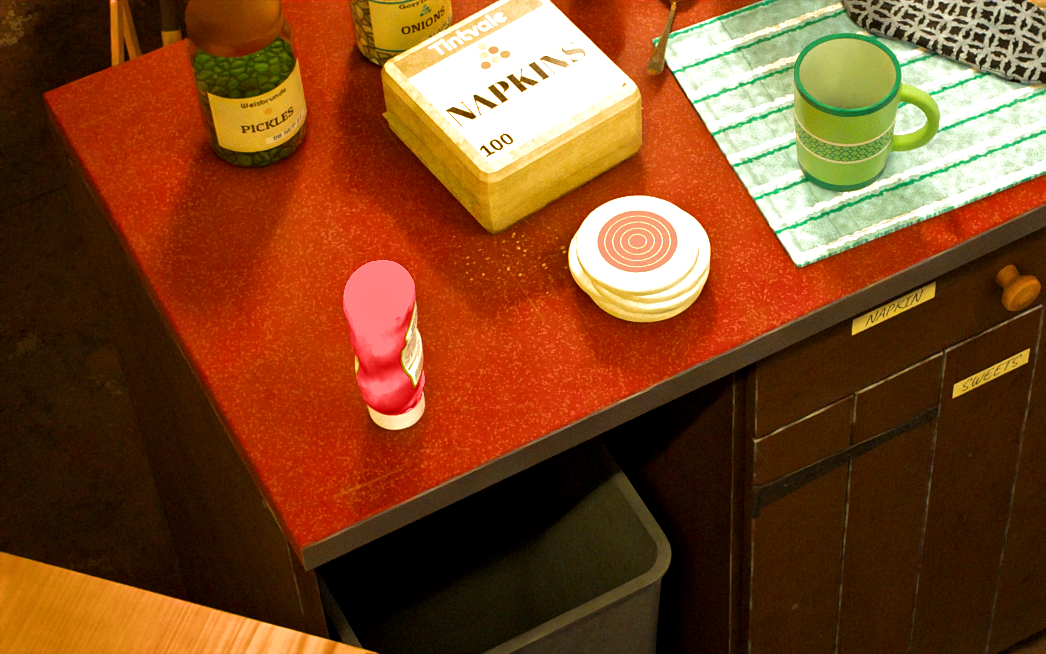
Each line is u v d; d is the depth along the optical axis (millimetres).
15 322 3274
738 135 2240
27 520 3091
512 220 2164
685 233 2115
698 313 2124
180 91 2273
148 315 2233
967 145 2235
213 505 2372
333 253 2161
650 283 2082
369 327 1927
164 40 3449
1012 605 2809
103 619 1963
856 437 2360
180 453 2439
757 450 2284
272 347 2100
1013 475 2585
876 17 2315
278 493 2012
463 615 2871
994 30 2296
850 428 2344
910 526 2545
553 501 2726
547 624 2404
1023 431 2530
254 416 2057
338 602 2728
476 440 2044
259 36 2108
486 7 2339
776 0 2341
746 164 2220
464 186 2152
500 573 2853
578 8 2339
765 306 2129
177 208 2190
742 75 2284
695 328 2114
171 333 2146
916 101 2146
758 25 2322
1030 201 2201
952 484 2528
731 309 2127
